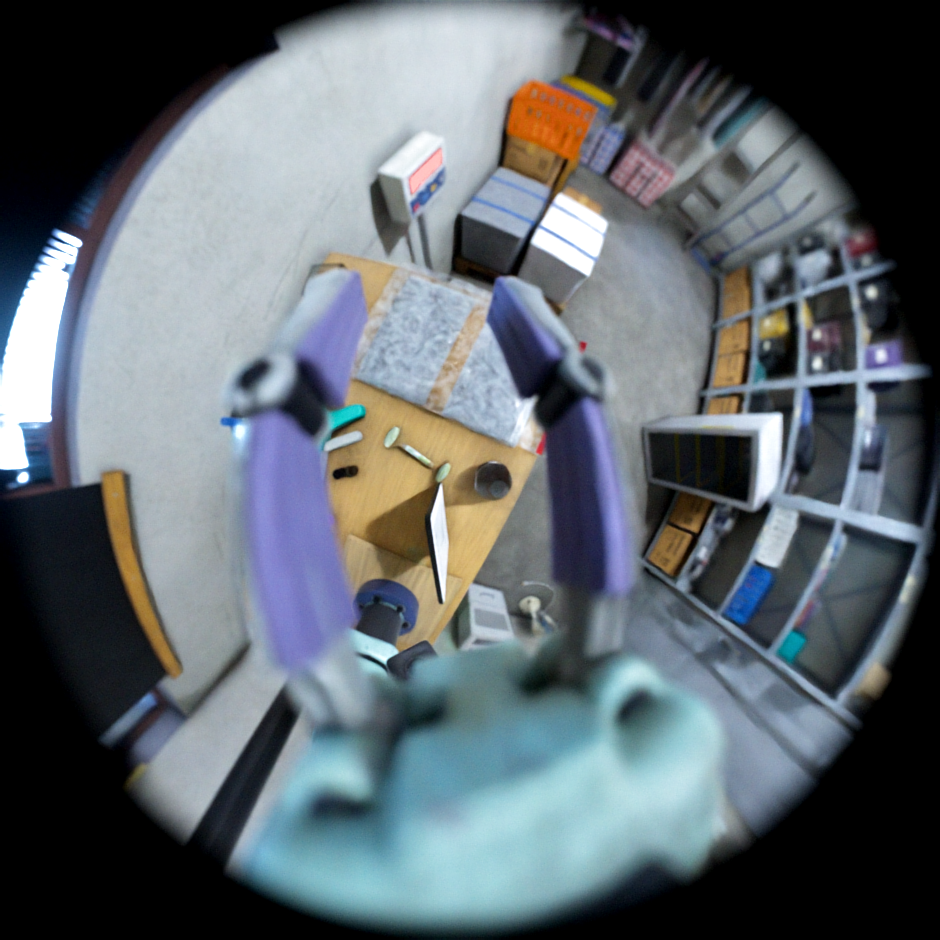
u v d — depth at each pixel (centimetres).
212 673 28.1
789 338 59.2
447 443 41.5
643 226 104.9
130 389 10.2
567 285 86.7
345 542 43.2
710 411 122.0
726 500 74.2
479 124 31.3
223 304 19.0
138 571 12.9
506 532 138.7
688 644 86.1
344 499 41.7
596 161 81.2
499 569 143.3
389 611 37.9
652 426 126.0
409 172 25.6
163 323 11.5
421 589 44.5
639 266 112.9
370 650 26.7
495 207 64.9
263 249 19.5
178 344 14.9
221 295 17.8
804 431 49.4
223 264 15.2
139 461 13.6
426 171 28.5
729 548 95.8
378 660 26.0
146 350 10.7
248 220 14.0
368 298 35.2
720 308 111.8
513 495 44.2
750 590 58.6
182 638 20.8
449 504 43.5
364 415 38.2
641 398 131.3
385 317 35.5
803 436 49.6
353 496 41.7
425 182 31.4
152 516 16.6
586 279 114.1
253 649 48.2
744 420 66.5
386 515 42.9
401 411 39.9
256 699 33.7
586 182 95.0
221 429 29.1
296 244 24.5
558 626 159.9
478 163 50.1
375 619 34.4
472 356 38.1
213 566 32.3
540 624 125.6
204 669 25.5
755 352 81.7
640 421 134.1
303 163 13.5
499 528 45.2
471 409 39.8
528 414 40.8
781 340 61.5
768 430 51.5
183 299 12.6
